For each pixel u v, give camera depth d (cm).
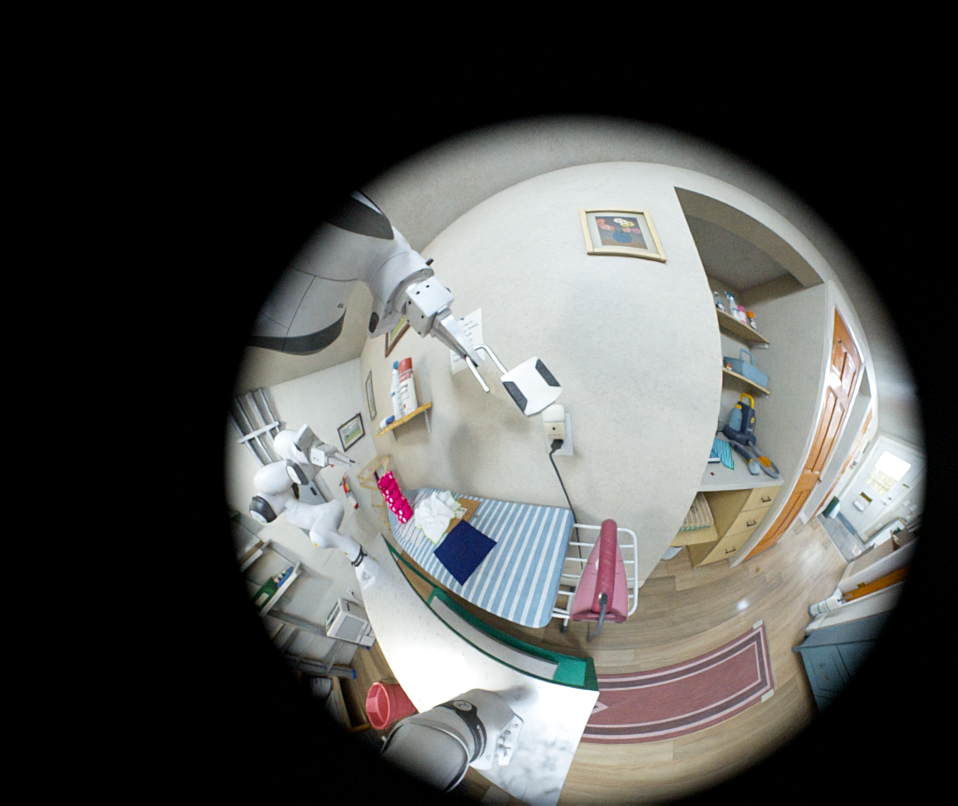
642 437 41.9
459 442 52.3
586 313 27.4
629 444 43.6
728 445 75.8
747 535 67.0
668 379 32.7
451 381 40.0
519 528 48.3
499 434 48.1
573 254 15.4
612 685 26.7
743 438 71.8
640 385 35.1
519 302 26.2
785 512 42.9
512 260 15.9
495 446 50.6
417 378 39.2
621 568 30.5
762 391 52.3
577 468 50.1
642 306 23.7
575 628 74.5
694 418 36.0
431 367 37.0
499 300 25.4
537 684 10.4
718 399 31.2
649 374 33.2
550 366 35.9
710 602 63.8
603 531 31.9
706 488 53.1
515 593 30.9
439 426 50.0
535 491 57.9
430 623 17.3
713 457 66.4
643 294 21.4
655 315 24.3
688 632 50.0
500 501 58.6
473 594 28.5
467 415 46.0
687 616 63.0
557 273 20.4
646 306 23.4
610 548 27.9
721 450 71.4
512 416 44.4
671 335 26.3
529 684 10.0
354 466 46.4
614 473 49.0
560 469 51.3
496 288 22.6
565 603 92.3
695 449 40.4
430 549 37.4
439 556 36.0
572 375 36.5
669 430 39.4
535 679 11.9
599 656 52.4
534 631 71.3
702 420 35.7
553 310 27.6
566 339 31.8
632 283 19.9
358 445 51.3
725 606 52.4
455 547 40.2
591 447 45.9
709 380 29.5
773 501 48.1
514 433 47.2
